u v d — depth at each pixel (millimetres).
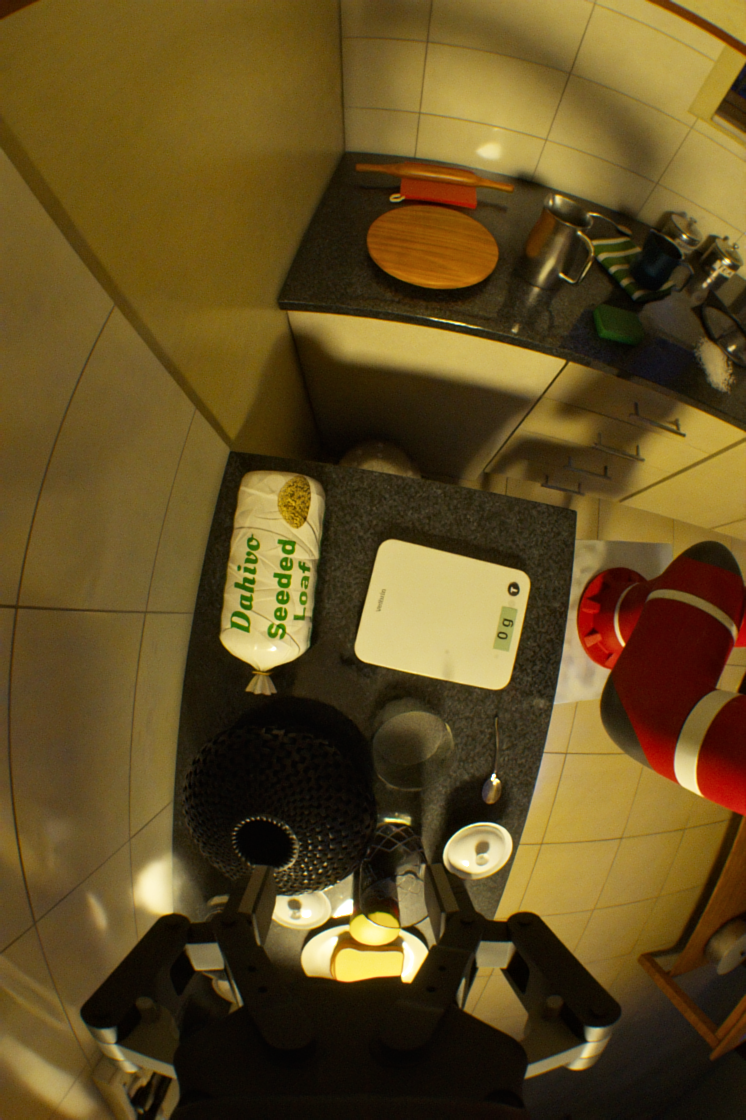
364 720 544
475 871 465
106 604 339
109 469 312
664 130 413
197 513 520
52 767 255
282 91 330
